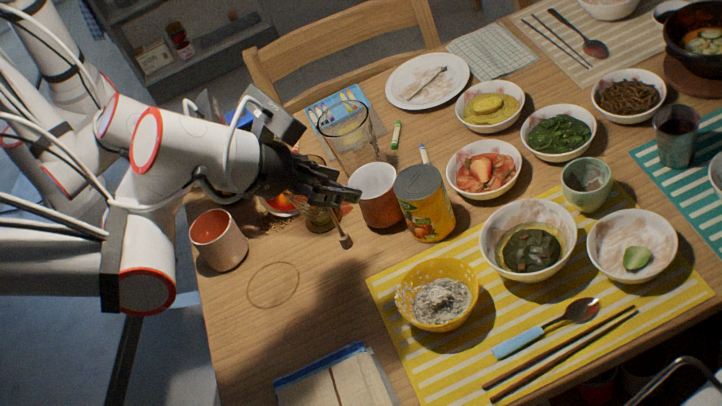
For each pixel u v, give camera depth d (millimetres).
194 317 1887
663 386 1153
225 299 1208
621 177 1113
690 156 1064
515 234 1073
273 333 1127
